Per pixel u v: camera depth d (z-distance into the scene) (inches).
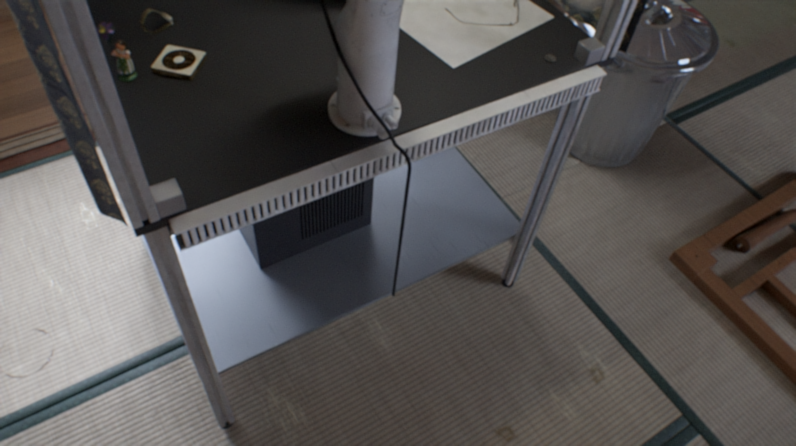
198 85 43.62
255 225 57.83
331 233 65.28
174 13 48.64
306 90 44.11
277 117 42.19
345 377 66.41
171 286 41.60
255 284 62.17
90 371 64.60
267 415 63.22
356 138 41.51
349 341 69.07
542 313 73.16
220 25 48.09
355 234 66.95
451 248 66.75
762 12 118.70
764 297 76.91
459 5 52.20
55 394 62.77
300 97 43.61
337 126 41.88
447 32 49.67
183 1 49.72
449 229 68.33
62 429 60.68
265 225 58.60
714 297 75.23
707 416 66.59
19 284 70.26
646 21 76.03
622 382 68.39
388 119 41.05
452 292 74.04
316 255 64.89
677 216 84.21
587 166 88.83
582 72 48.00
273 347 58.16
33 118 86.60
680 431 66.17
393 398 65.36
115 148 31.39
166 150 39.58
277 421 62.92
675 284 77.16
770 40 112.85
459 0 52.67
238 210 37.20
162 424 61.80
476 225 68.96
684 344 71.94
